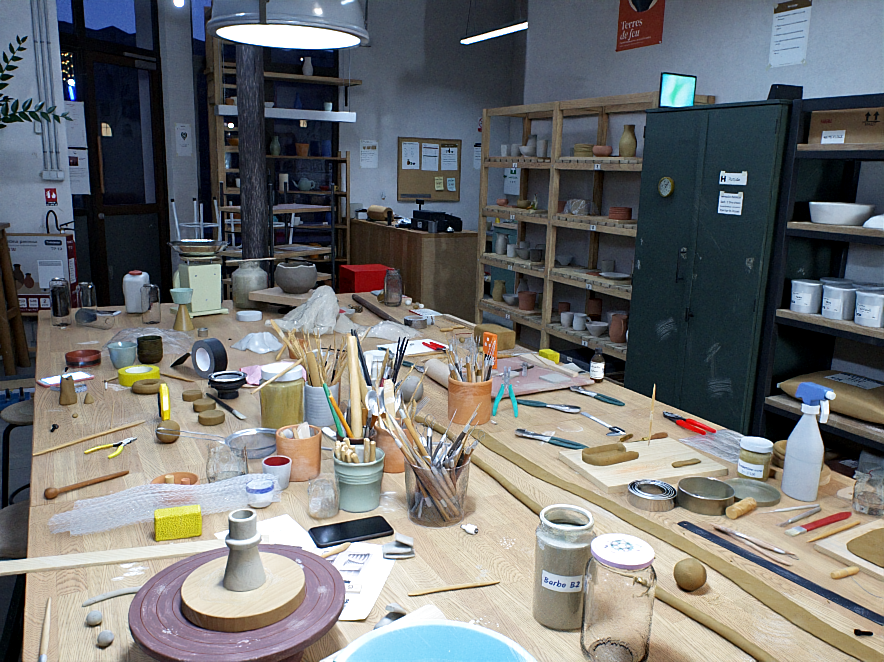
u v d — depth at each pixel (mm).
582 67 4959
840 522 1519
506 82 8713
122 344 2516
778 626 1161
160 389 1950
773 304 3248
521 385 2345
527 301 5198
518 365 2583
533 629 1136
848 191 3332
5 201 5317
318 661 1049
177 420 2001
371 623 1139
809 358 3527
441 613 1076
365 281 6431
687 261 3605
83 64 5966
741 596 1241
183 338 2816
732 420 3435
